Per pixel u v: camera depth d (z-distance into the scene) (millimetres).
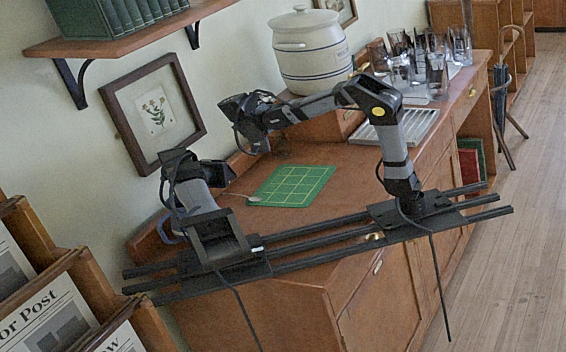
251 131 1539
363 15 2800
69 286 1236
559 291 2441
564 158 3365
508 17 3766
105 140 1513
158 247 1623
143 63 1612
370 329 1771
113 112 1512
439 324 2345
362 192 1777
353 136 2063
